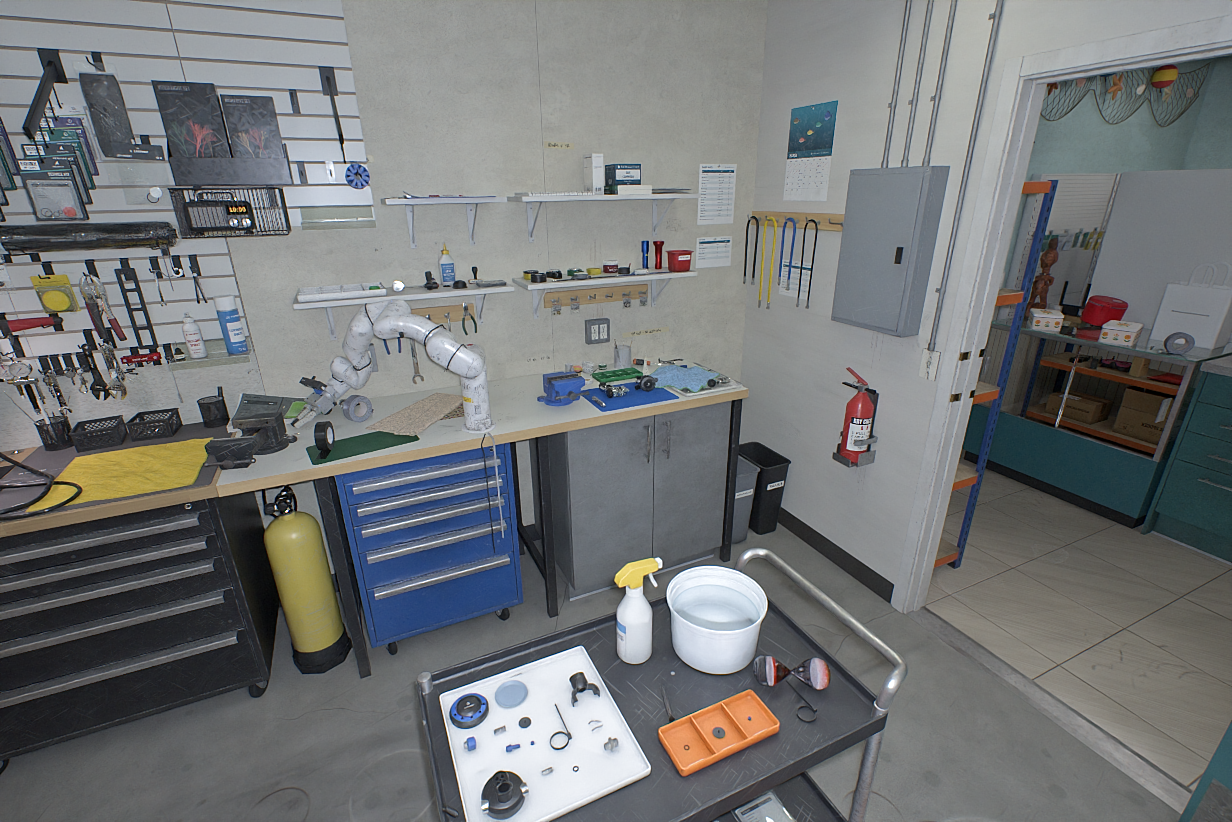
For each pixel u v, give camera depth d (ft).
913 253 6.745
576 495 7.663
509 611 8.303
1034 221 12.584
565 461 7.548
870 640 3.546
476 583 7.437
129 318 6.553
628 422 7.627
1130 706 6.645
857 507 8.625
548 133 7.867
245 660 6.476
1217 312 9.248
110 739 6.432
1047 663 7.259
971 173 6.289
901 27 6.739
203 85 5.931
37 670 5.623
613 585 8.756
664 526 8.518
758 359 10.176
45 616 5.499
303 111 6.598
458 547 7.149
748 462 9.636
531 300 8.548
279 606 8.453
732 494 8.874
